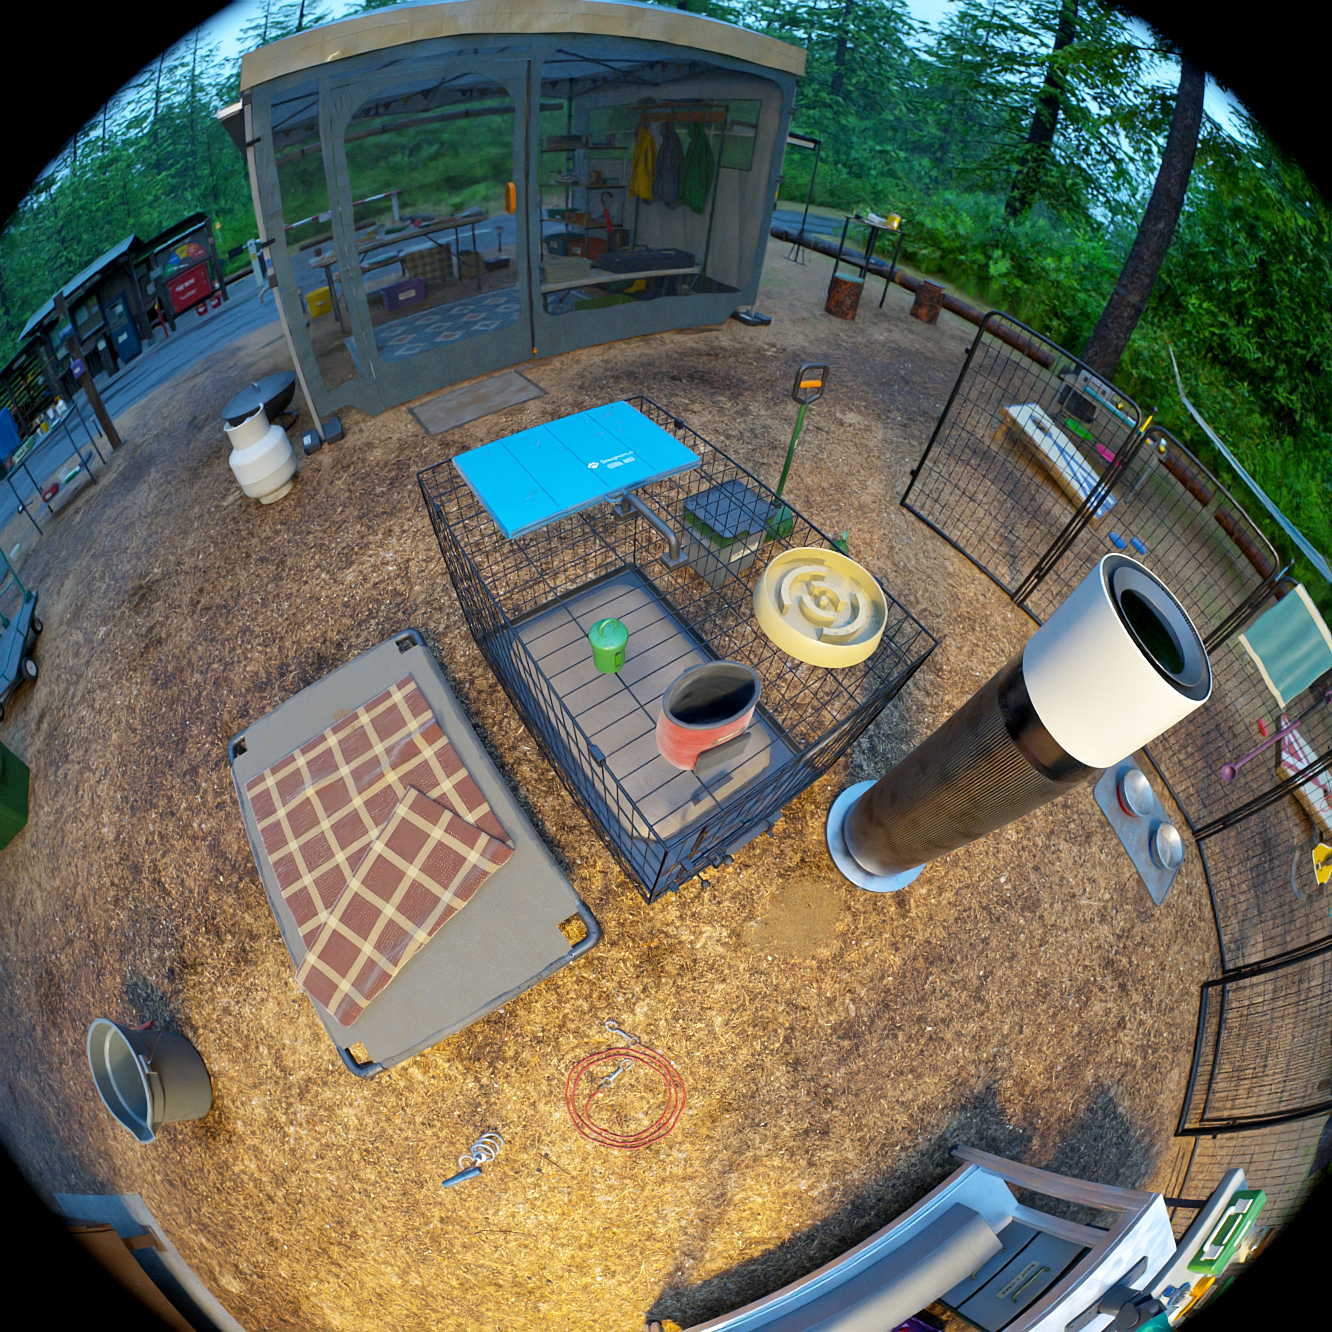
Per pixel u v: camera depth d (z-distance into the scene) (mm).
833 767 1374
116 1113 326
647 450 975
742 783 1290
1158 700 416
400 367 2009
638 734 1319
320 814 981
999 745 671
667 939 1110
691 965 1082
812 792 1332
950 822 837
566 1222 701
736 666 591
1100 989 1030
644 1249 674
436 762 1078
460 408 2179
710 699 668
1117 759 529
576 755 1290
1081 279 4185
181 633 1391
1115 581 479
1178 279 2934
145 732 1167
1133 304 2196
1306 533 2445
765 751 1325
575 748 1295
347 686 1154
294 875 893
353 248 1349
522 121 1215
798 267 4558
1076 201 3535
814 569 817
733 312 3078
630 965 1071
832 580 846
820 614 767
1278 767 1500
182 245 3283
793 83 1416
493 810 1041
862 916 1164
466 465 917
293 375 1965
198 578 1535
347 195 1106
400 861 954
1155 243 1584
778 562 832
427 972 851
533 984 866
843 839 1245
